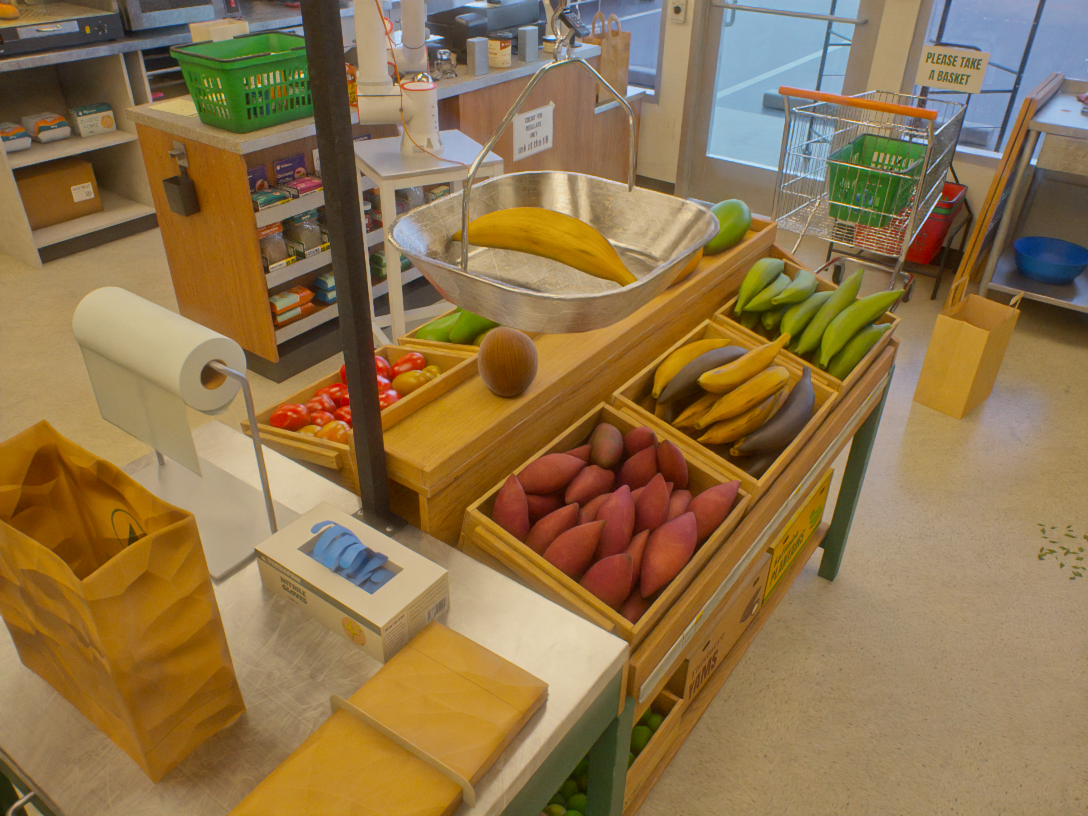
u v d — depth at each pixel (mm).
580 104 4177
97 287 3861
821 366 1749
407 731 973
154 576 856
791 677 2132
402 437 1352
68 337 3475
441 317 1932
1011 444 2995
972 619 2307
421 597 1099
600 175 4619
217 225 2978
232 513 1307
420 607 1105
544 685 1033
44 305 3703
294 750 980
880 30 3969
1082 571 2472
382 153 2907
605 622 1182
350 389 1173
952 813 1841
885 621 2294
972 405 3149
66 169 4108
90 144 4029
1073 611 2341
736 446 1535
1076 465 2901
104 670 881
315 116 978
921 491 2764
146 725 904
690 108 4676
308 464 1487
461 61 3703
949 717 2045
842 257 3980
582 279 994
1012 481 2819
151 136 2978
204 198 2953
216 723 994
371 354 1149
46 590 872
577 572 1228
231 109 2731
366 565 1143
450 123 3552
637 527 1310
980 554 2522
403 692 1018
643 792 1689
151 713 907
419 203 3522
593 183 1094
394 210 2791
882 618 2303
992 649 2222
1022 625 2294
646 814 1822
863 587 2398
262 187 2994
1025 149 3293
